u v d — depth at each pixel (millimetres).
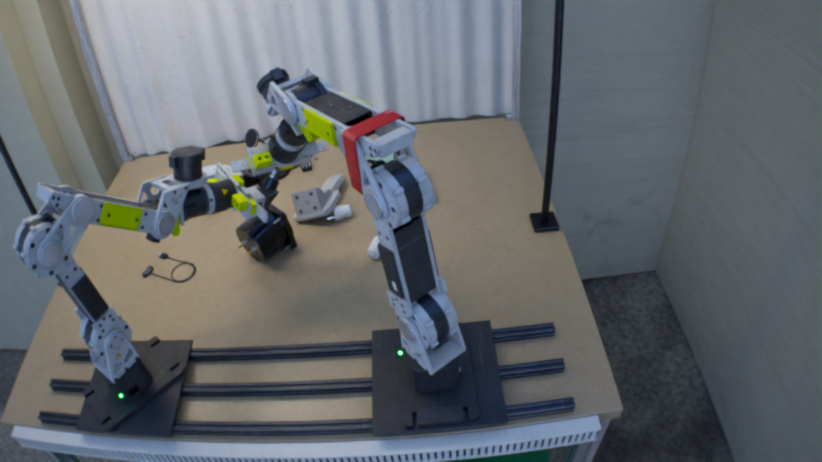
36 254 687
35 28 1326
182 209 957
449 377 896
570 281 1136
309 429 892
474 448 876
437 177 1452
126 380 898
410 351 891
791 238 1289
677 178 2000
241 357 1033
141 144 1674
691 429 1720
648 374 1932
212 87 1574
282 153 977
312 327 1094
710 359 1812
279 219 1209
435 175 1460
